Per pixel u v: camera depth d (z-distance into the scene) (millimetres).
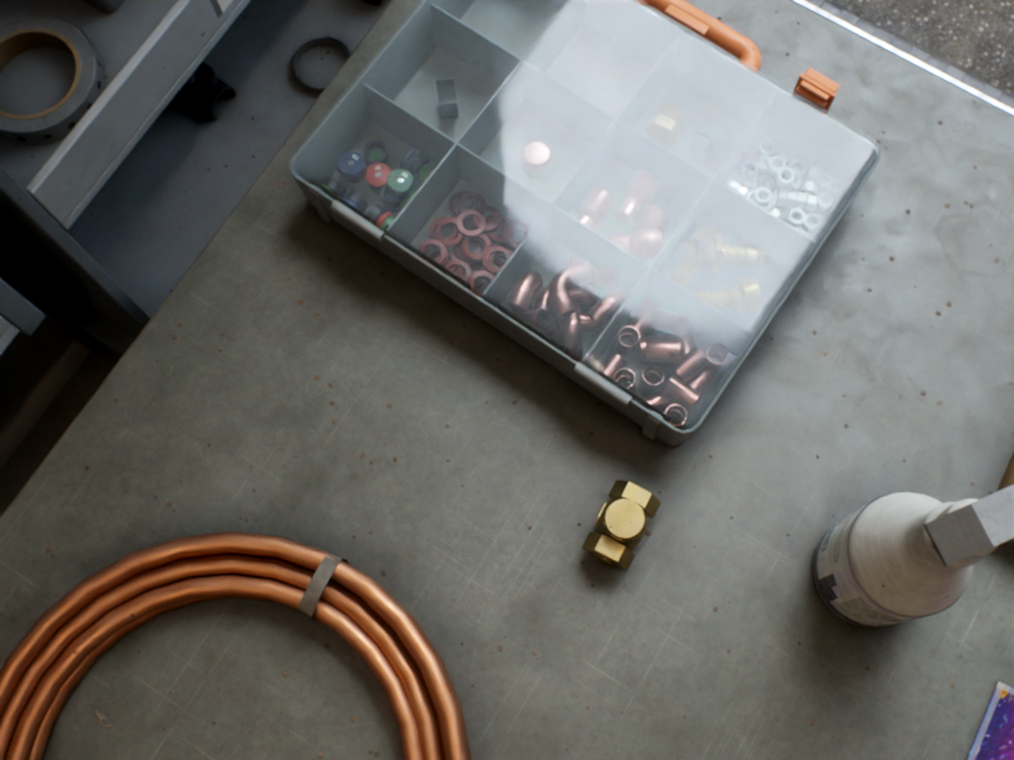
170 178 1117
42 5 836
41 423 1152
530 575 868
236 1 830
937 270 936
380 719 839
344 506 884
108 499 886
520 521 880
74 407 1157
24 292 1021
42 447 1145
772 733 835
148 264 1092
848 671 847
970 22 1918
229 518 882
